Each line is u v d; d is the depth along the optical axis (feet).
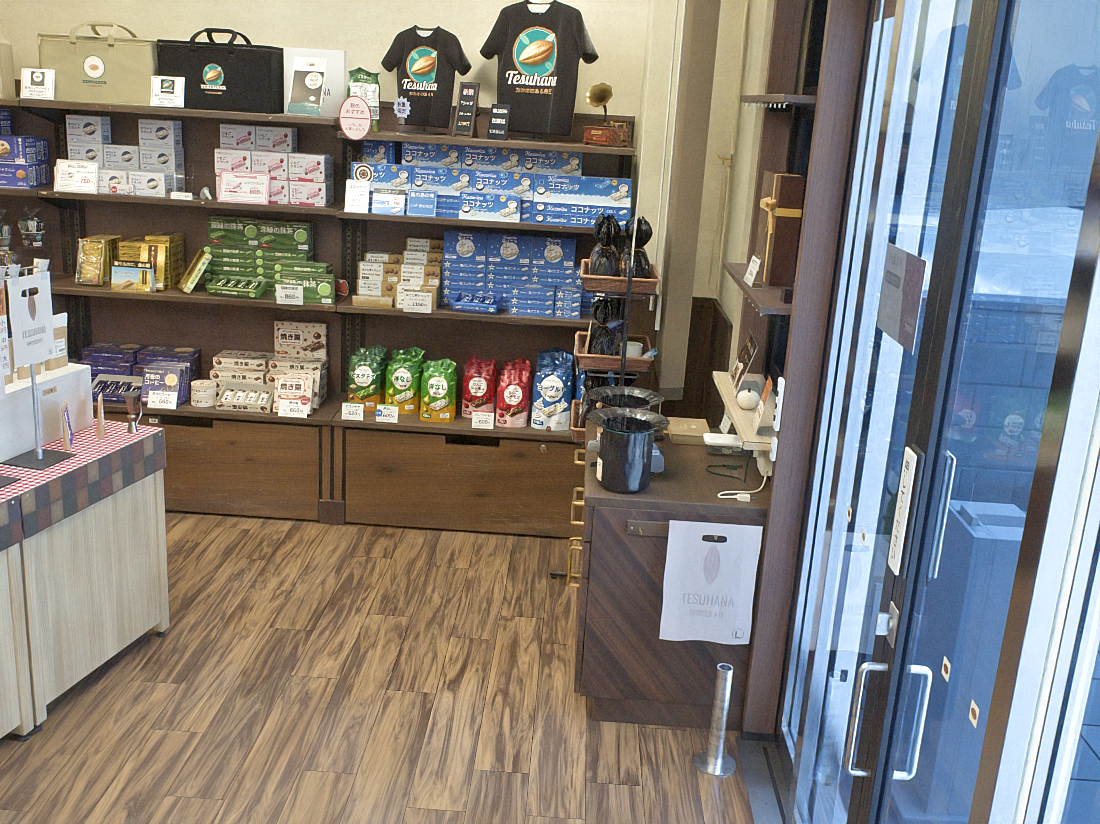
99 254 14.640
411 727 10.303
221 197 14.192
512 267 14.657
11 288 9.395
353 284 15.329
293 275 14.326
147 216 15.219
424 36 14.026
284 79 14.062
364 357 14.877
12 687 9.494
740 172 12.590
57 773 9.323
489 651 11.794
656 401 10.805
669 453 11.324
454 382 14.579
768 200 10.662
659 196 13.751
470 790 9.425
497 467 14.645
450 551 14.299
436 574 13.594
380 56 14.587
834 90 8.799
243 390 14.799
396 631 12.108
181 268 15.181
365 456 14.675
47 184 14.960
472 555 14.216
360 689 10.901
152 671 11.003
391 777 9.538
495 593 13.173
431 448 14.609
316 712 10.457
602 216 12.649
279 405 14.517
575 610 12.857
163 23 14.580
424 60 14.132
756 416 10.170
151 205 15.176
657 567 10.127
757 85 11.731
